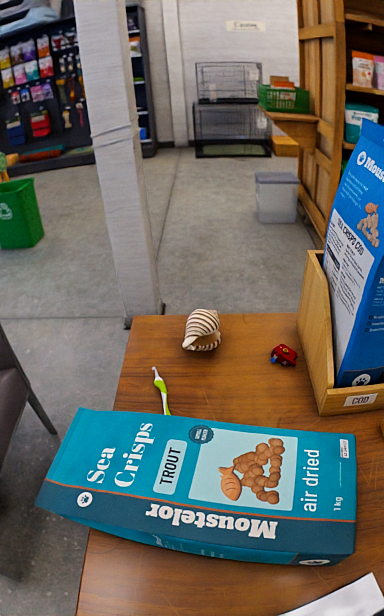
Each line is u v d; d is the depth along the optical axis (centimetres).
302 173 273.9
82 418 56.9
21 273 241.5
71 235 278.6
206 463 45.5
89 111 120.5
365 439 54.1
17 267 248.8
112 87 114.3
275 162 390.6
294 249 236.9
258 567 40.4
